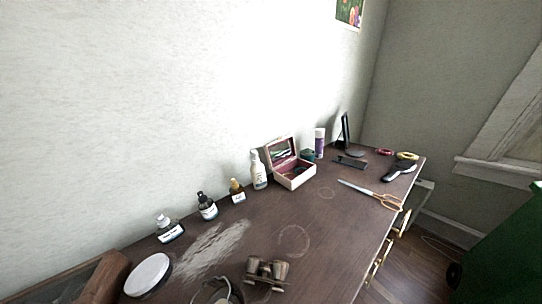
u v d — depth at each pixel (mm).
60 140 256
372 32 812
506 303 500
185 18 307
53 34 220
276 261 260
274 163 576
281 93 541
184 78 340
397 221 1135
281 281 238
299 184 512
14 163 235
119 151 310
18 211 253
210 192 487
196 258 313
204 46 344
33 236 273
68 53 233
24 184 248
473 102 706
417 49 794
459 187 856
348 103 912
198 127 395
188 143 392
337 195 447
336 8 573
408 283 803
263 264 287
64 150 263
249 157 545
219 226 387
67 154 267
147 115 320
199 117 388
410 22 779
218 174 484
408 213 481
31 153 242
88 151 282
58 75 234
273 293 243
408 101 904
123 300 258
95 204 314
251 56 423
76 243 315
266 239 336
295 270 271
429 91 814
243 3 366
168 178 390
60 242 299
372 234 319
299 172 588
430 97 820
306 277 259
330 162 653
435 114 828
